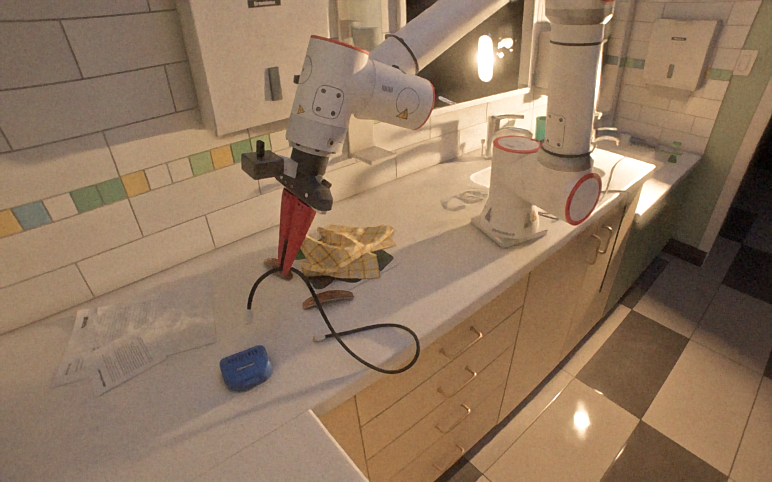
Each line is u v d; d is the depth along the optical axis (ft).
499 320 3.132
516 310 3.298
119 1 2.121
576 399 4.916
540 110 5.566
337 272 2.861
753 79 5.549
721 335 5.627
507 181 2.882
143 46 2.294
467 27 2.134
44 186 2.225
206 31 2.186
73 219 2.398
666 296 6.494
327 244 3.159
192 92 2.604
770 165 11.450
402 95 1.738
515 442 4.475
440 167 4.478
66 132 2.199
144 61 2.332
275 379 2.067
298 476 1.604
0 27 1.859
